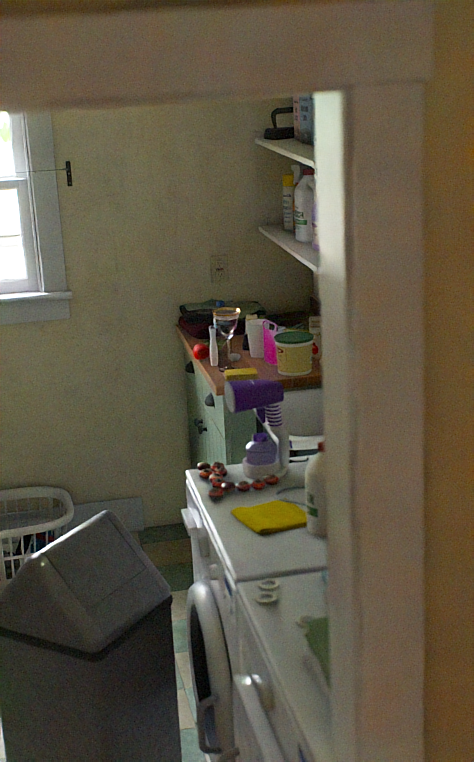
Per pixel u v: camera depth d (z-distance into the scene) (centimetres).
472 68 147.0
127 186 460.5
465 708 175.5
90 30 134.4
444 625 170.5
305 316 480.8
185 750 349.0
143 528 501.6
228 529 283.9
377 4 140.1
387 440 157.8
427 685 172.9
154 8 137.2
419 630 167.7
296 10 138.4
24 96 135.0
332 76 141.6
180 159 461.6
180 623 422.8
